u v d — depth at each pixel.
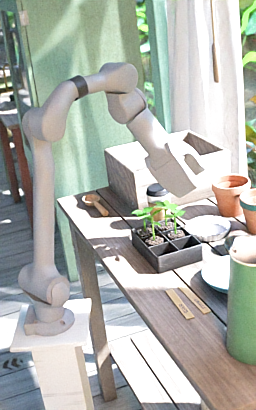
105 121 2.677
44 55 2.465
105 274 2.953
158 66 2.589
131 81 1.283
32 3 2.368
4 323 2.649
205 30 2.067
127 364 1.955
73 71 2.538
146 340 2.064
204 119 2.247
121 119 1.325
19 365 2.357
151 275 1.343
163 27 2.527
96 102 2.628
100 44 2.538
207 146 1.771
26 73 2.514
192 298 1.232
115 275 1.361
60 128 1.168
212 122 2.215
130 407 2.070
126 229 1.575
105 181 2.785
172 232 1.431
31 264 1.299
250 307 0.979
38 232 1.226
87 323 1.304
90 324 1.965
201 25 2.095
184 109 2.369
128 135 2.744
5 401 2.166
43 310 1.272
